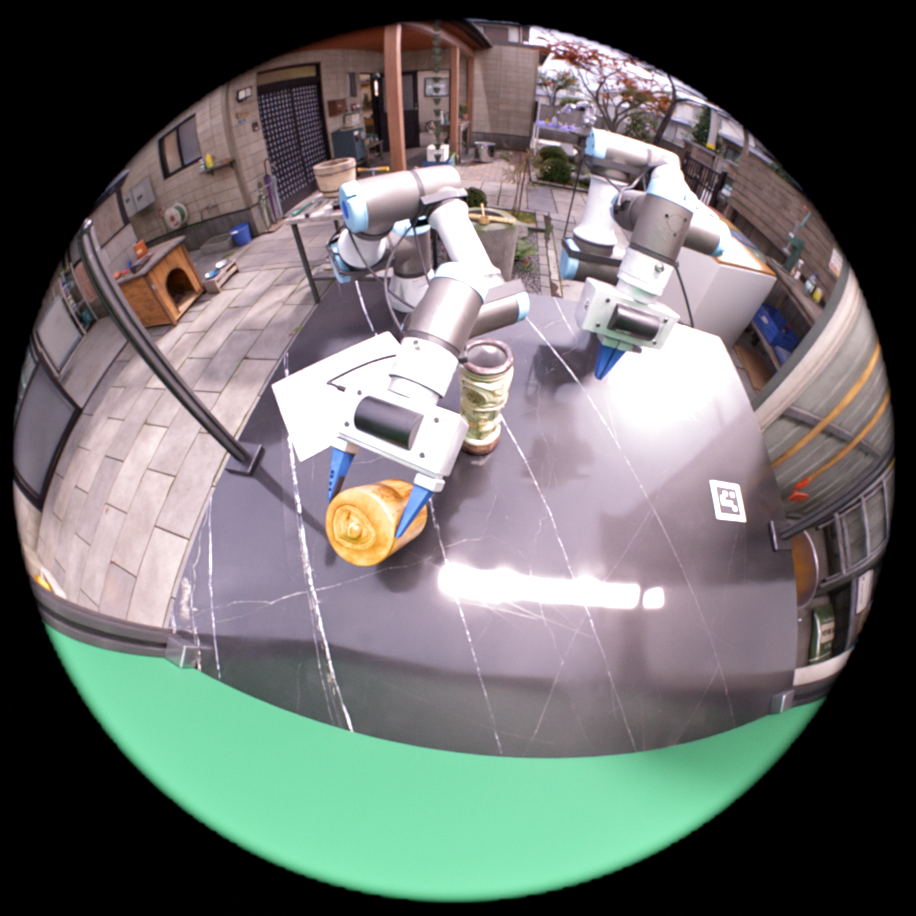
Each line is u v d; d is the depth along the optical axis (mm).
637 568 445
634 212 306
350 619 412
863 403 551
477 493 507
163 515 1350
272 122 2272
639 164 381
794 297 1284
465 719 350
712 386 639
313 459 535
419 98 6169
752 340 2097
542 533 475
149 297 1863
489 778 254
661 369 656
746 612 395
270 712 316
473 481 517
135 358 2006
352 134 3462
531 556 459
